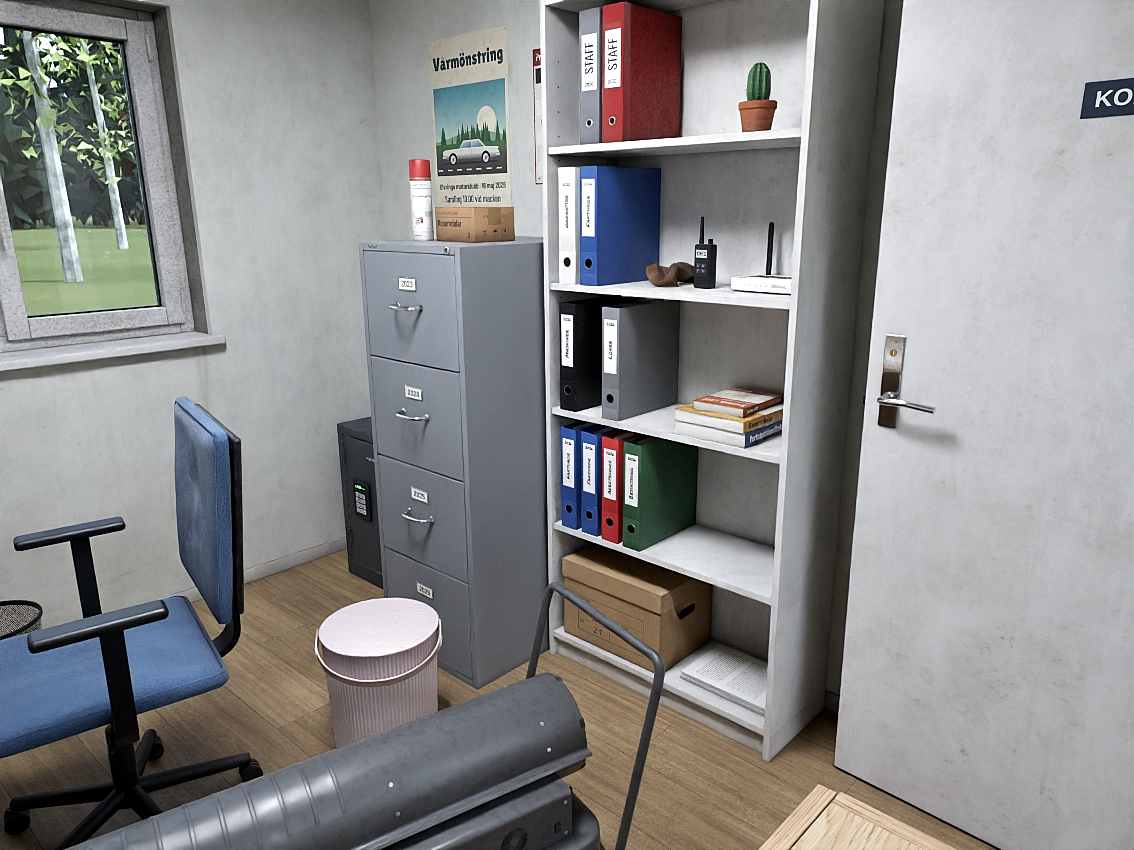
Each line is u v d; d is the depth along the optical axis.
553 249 2.358
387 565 2.705
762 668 2.388
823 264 1.911
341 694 2.116
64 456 2.676
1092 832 1.717
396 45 3.128
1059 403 1.604
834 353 2.036
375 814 1.394
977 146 1.621
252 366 3.088
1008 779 1.818
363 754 1.452
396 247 2.333
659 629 2.359
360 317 3.394
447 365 2.280
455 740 1.504
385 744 1.477
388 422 2.537
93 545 2.788
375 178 3.336
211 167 2.858
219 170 2.879
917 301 1.757
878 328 1.828
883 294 1.806
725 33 2.167
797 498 2.023
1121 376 1.524
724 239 2.287
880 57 1.946
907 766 1.985
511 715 1.570
